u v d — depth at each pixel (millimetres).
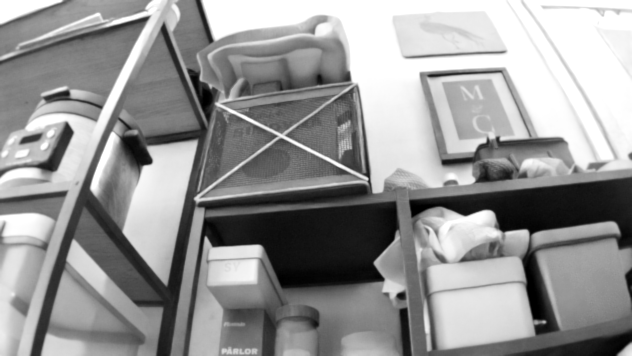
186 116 1137
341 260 815
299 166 709
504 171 657
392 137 1098
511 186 642
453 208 698
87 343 854
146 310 892
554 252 574
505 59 1237
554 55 1200
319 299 859
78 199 578
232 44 929
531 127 1021
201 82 1112
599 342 540
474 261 580
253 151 757
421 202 660
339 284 851
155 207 1070
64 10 1154
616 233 563
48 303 482
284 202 687
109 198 757
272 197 686
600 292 527
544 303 565
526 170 686
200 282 920
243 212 687
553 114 1071
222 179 716
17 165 676
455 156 1000
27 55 962
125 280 807
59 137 702
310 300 860
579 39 1270
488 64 1231
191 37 1260
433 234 611
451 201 684
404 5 1495
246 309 685
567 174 638
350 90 801
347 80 1022
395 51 1322
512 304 535
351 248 784
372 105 1182
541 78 1165
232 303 674
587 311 517
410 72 1249
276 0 1645
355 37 1399
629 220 731
